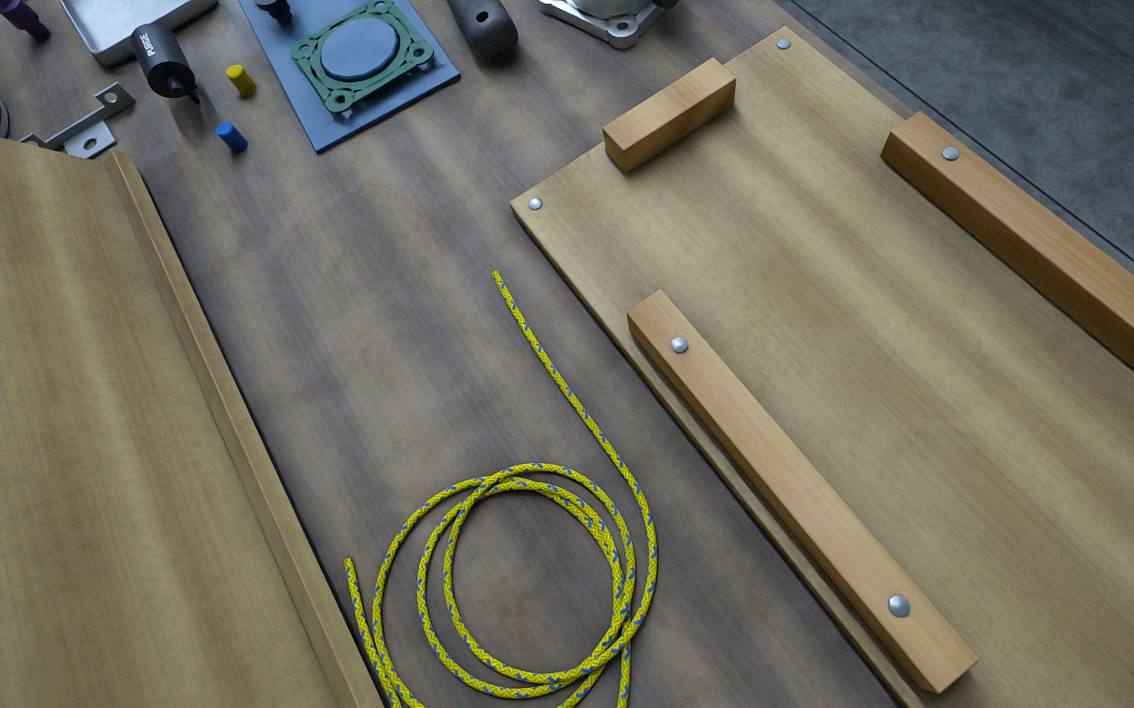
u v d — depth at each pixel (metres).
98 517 0.282
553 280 0.384
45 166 0.408
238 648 0.282
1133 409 0.303
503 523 0.332
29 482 0.274
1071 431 0.303
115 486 0.296
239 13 0.516
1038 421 0.307
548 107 0.437
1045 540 0.287
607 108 0.430
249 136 0.462
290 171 0.444
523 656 0.306
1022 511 0.292
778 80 0.406
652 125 0.377
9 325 0.318
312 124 0.453
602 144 0.403
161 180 0.456
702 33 0.445
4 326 0.316
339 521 0.343
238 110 0.474
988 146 1.387
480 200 0.413
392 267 0.402
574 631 0.307
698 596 0.307
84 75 0.511
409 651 0.313
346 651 0.300
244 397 0.379
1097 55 1.442
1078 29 1.476
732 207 0.374
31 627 0.240
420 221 0.413
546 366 0.359
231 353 0.392
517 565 0.323
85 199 0.411
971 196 0.333
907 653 0.258
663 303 0.331
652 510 0.325
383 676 0.306
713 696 0.290
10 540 0.255
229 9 0.520
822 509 0.283
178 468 0.323
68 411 0.307
